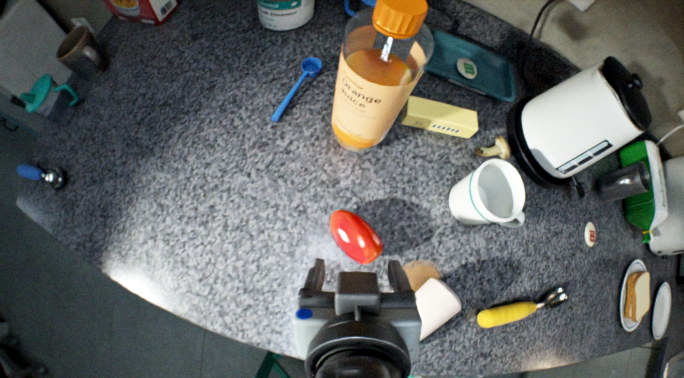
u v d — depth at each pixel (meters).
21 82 0.309
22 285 0.599
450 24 0.456
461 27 0.455
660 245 0.434
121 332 0.818
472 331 0.339
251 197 0.323
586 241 0.421
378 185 0.362
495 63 0.463
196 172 0.313
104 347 0.752
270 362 0.795
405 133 0.390
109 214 0.263
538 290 0.377
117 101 0.299
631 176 0.358
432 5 0.422
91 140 0.273
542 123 0.361
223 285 0.288
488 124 0.429
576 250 0.414
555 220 0.416
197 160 0.316
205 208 0.305
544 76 0.500
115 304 0.849
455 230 0.370
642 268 0.445
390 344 0.119
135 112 0.305
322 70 0.388
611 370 0.649
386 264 0.339
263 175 0.333
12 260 0.597
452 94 0.428
